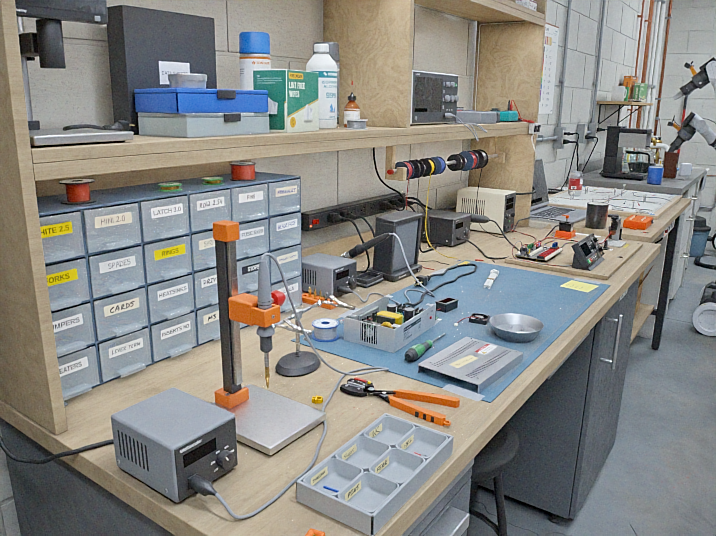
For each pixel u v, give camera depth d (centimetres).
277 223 126.8
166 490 69.2
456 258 182.6
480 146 235.1
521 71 219.4
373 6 144.5
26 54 83.5
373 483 71.8
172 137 99.2
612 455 230.5
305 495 69.4
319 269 142.8
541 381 107.7
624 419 257.4
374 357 110.5
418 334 120.8
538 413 185.4
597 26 362.3
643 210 262.2
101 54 107.5
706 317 352.4
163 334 106.8
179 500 68.9
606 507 200.0
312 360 105.7
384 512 66.1
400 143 145.1
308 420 85.7
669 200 289.8
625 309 196.5
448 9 193.1
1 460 104.3
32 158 74.2
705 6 525.0
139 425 71.3
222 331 87.1
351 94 142.0
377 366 106.8
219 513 68.1
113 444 81.3
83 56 104.8
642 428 250.1
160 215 102.1
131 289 100.1
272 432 82.4
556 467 185.6
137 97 103.2
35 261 76.7
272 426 83.9
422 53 198.9
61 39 81.8
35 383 83.4
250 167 121.7
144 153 87.5
